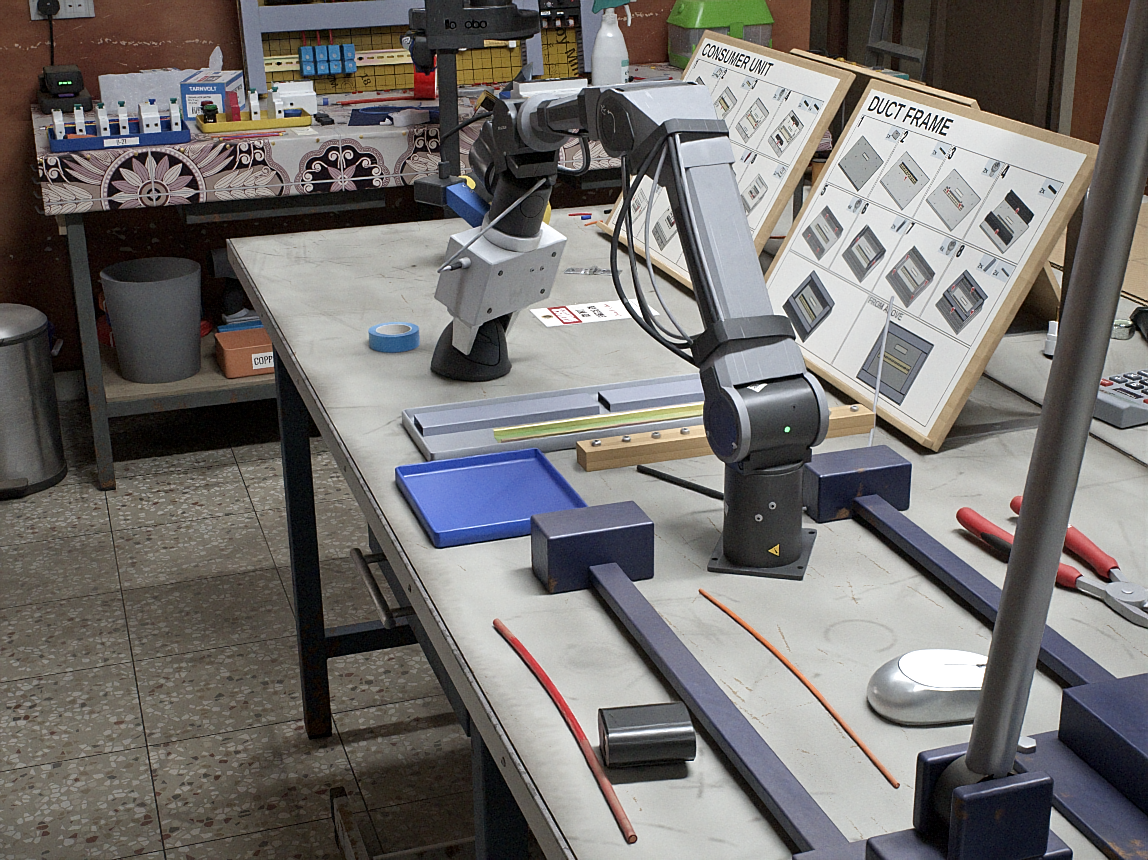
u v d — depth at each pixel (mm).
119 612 3101
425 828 2425
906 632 1233
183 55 4044
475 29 3214
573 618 1263
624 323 1985
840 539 1391
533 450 1558
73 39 3953
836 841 952
